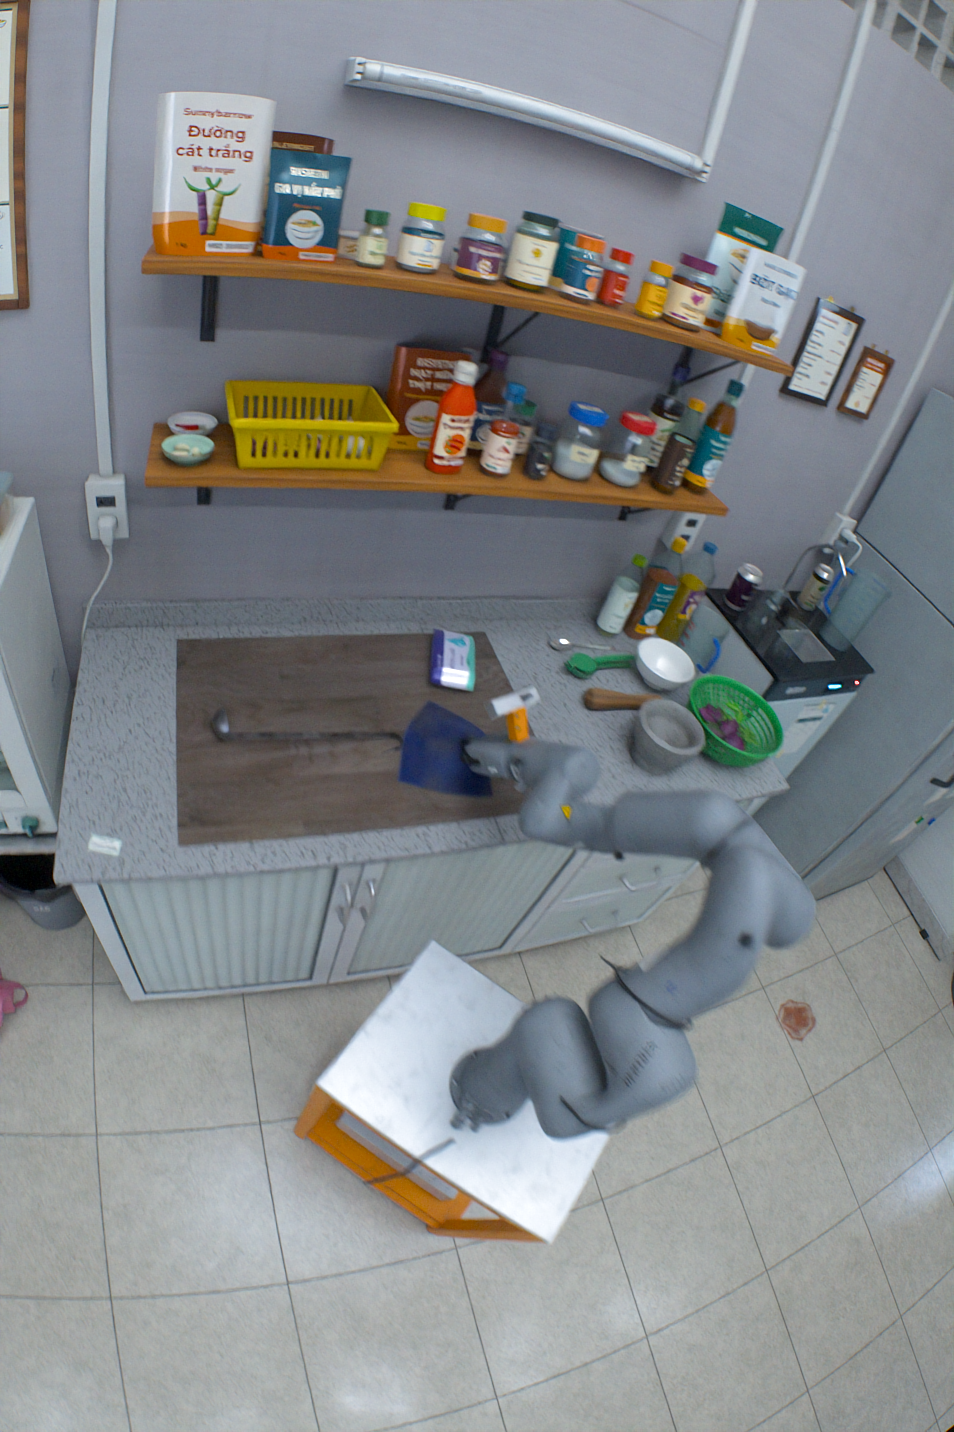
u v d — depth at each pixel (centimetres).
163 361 99.4
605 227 96.1
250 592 137.0
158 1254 103.2
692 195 93.0
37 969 148.5
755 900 53.2
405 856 104.4
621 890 151.5
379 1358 91.7
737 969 53.1
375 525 131.9
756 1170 127.7
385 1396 84.7
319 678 131.3
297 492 122.8
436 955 101.4
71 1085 128.5
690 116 82.3
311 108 76.1
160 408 105.0
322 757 116.4
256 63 69.8
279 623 142.0
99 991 148.2
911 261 104.7
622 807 77.2
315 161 70.3
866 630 156.9
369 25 68.3
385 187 86.8
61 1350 80.9
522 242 83.4
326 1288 103.3
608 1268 109.6
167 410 105.6
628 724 135.1
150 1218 109.1
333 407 112.1
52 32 59.4
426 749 120.8
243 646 134.7
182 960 127.6
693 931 58.6
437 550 139.6
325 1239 112.2
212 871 96.2
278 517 125.7
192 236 73.1
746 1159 130.4
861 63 73.1
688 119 82.7
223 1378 83.9
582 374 116.3
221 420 109.2
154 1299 95.0
